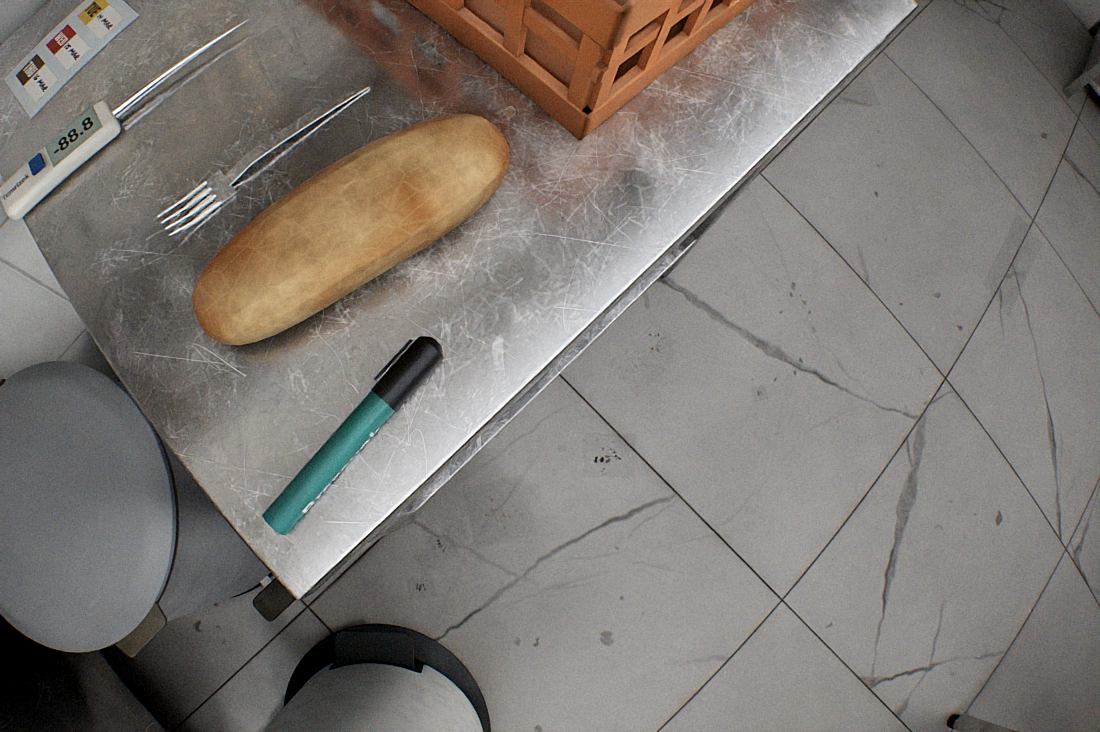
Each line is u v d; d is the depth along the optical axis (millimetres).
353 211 338
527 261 397
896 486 1223
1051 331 1347
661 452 1193
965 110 1455
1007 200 1410
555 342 388
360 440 354
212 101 400
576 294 395
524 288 393
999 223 1390
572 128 409
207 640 1044
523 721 1072
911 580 1186
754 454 1208
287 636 1063
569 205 407
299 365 372
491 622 1105
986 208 1393
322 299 351
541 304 392
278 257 332
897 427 1248
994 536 1222
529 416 1184
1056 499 1257
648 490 1177
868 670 1140
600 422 1194
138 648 565
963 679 1149
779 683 1122
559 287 395
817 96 446
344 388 372
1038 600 1202
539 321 390
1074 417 1307
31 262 648
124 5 411
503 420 958
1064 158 1482
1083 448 1294
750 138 431
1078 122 1532
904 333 1293
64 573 544
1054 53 1590
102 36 404
